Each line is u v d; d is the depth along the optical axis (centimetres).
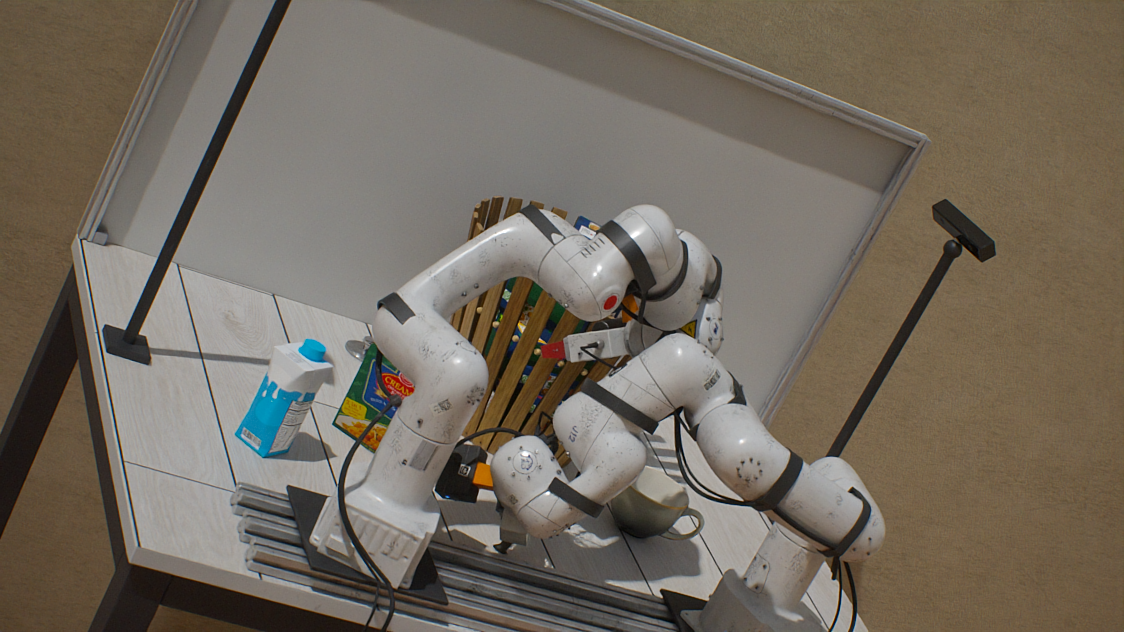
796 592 302.3
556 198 352.6
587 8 336.9
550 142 347.9
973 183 390.3
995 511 425.0
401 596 282.3
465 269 284.8
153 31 342.3
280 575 276.4
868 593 426.6
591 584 306.2
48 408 340.6
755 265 367.1
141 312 307.5
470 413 277.7
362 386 316.2
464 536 308.2
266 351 329.8
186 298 332.8
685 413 291.0
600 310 282.5
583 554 319.6
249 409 302.0
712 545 341.4
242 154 336.2
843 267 370.7
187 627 393.3
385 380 314.7
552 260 283.6
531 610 296.0
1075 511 430.0
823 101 354.0
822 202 364.8
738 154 356.9
